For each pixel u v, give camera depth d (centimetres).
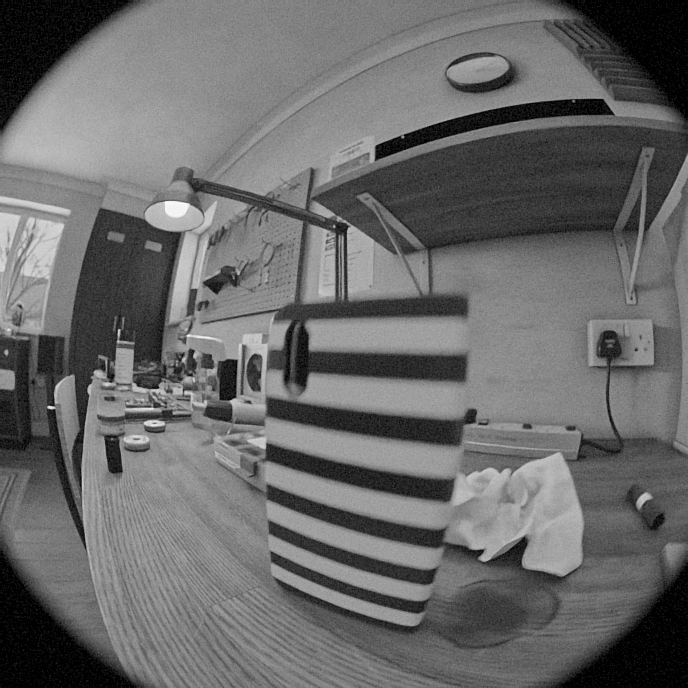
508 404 48.9
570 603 6.1
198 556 12.1
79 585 29.9
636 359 29.5
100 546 8.8
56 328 139.3
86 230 154.4
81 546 48.6
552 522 14.9
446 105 60.9
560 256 43.4
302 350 13.0
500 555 13.1
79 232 148.7
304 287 90.9
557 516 15.0
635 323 30.0
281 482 11.3
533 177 30.0
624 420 32.0
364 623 8.5
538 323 46.4
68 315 149.1
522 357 48.1
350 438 10.1
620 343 32.1
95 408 39.0
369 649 6.7
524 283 48.7
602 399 36.0
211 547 13.5
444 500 8.2
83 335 150.3
